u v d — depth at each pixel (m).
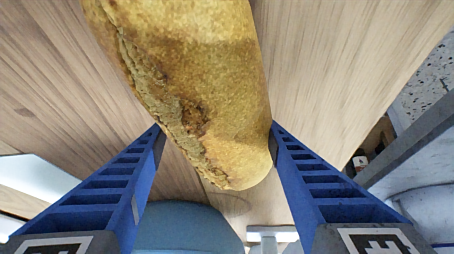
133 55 0.087
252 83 0.105
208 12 0.080
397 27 0.124
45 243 0.073
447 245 0.533
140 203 0.102
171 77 0.089
